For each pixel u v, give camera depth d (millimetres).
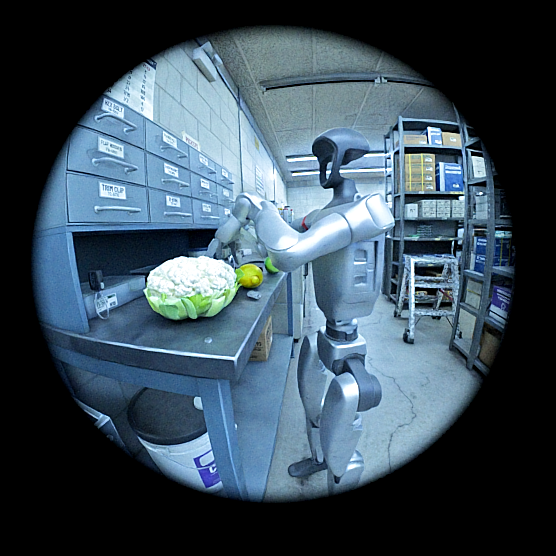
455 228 2629
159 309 353
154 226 536
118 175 413
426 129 2269
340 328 552
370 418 1077
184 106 1138
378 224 374
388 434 954
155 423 513
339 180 497
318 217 554
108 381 663
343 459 491
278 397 1055
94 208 359
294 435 1014
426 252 2763
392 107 2399
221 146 1700
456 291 1704
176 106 1062
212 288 381
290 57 1610
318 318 2482
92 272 385
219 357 283
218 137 1632
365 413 1117
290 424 1087
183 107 1132
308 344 690
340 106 2454
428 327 2062
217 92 1576
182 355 292
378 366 1536
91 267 612
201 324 387
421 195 2639
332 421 466
